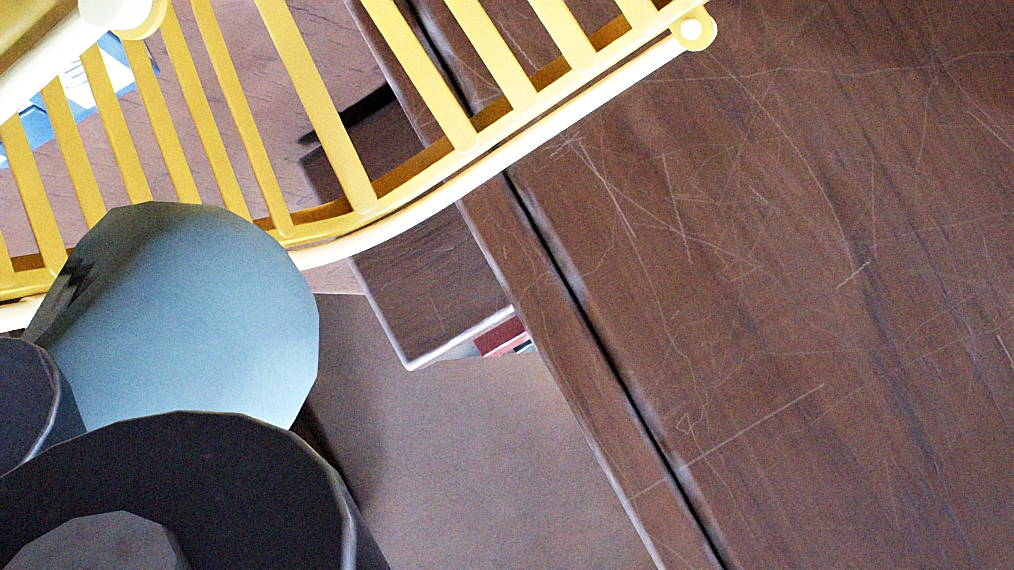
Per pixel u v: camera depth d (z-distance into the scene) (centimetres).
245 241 9.3
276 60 42.9
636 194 34.5
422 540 233.0
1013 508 33.1
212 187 51.0
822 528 33.6
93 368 8.5
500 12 35.1
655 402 34.2
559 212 34.7
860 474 33.6
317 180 50.8
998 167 33.6
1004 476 33.2
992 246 33.5
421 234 50.1
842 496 33.6
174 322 8.8
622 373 34.5
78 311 8.7
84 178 21.7
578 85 25.6
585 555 228.1
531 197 34.9
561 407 229.1
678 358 34.2
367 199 26.9
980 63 33.7
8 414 8.1
